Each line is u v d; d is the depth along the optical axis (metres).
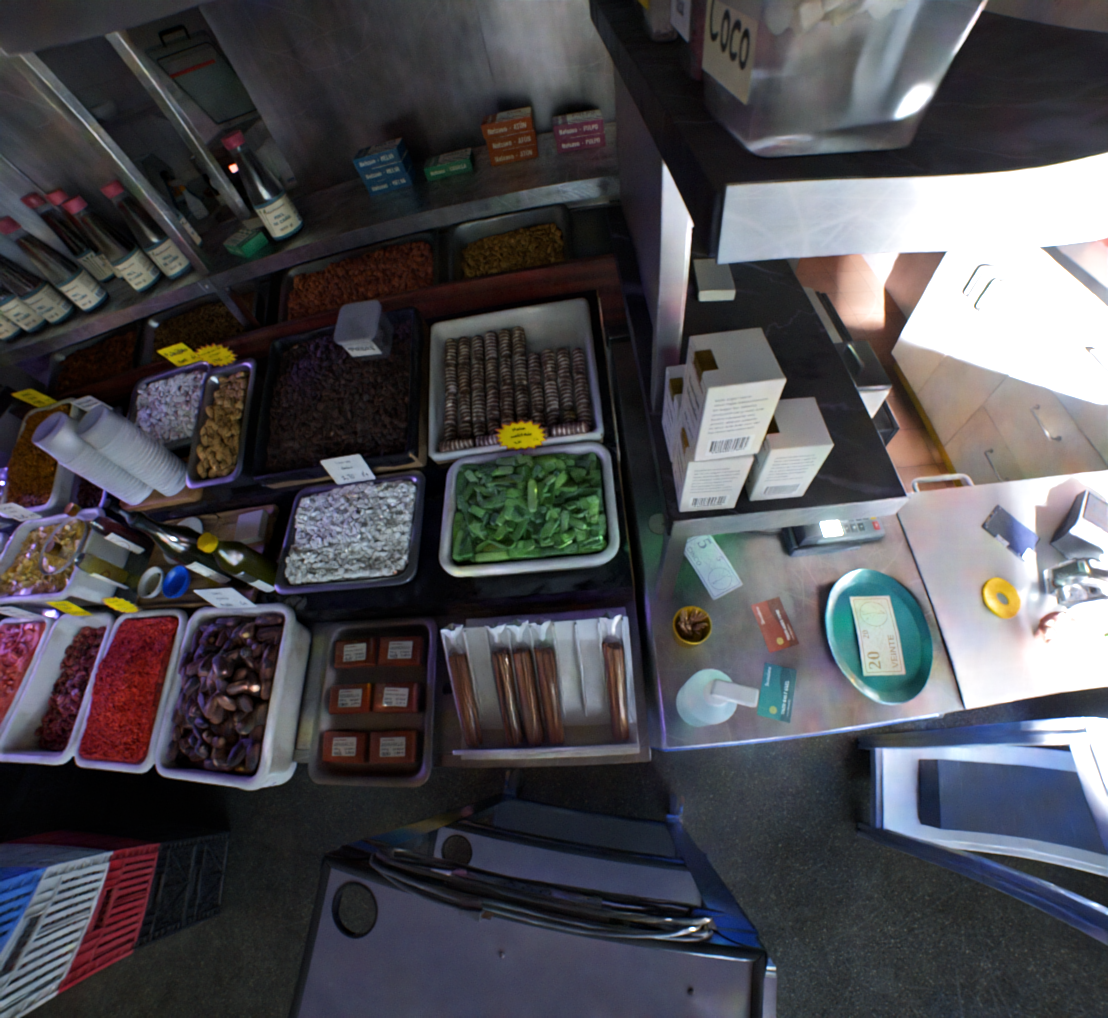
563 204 1.051
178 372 1.086
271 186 0.807
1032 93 0.200
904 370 1.849
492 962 0.442
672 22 0.267
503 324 0.987
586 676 0.750
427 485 0.986
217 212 2.168
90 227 0.808
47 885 0.923
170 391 1.072
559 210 1.055
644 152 0.479
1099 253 0.996
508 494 0.789
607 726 0.771
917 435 1.809
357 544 0.846
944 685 0.622
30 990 0.933
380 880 0.494
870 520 0.732
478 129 0.938
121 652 0.864
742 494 0.485
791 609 0.723
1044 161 0.169
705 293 0.627
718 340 0.342
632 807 1.367
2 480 1.210
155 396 1.077
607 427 0.924
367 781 0.763
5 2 0.528
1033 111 0.191
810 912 1.136
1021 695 0.588
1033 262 1.115
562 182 0.806
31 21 0.537
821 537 0.716
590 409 0.910
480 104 0.889
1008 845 1.004
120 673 0.822
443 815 0.868
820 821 1.249
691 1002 0.396
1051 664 0.598
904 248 0.201
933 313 1.593
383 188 0.917
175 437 1.033
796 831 1.250
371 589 0.888
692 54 0.296
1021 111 0.193
